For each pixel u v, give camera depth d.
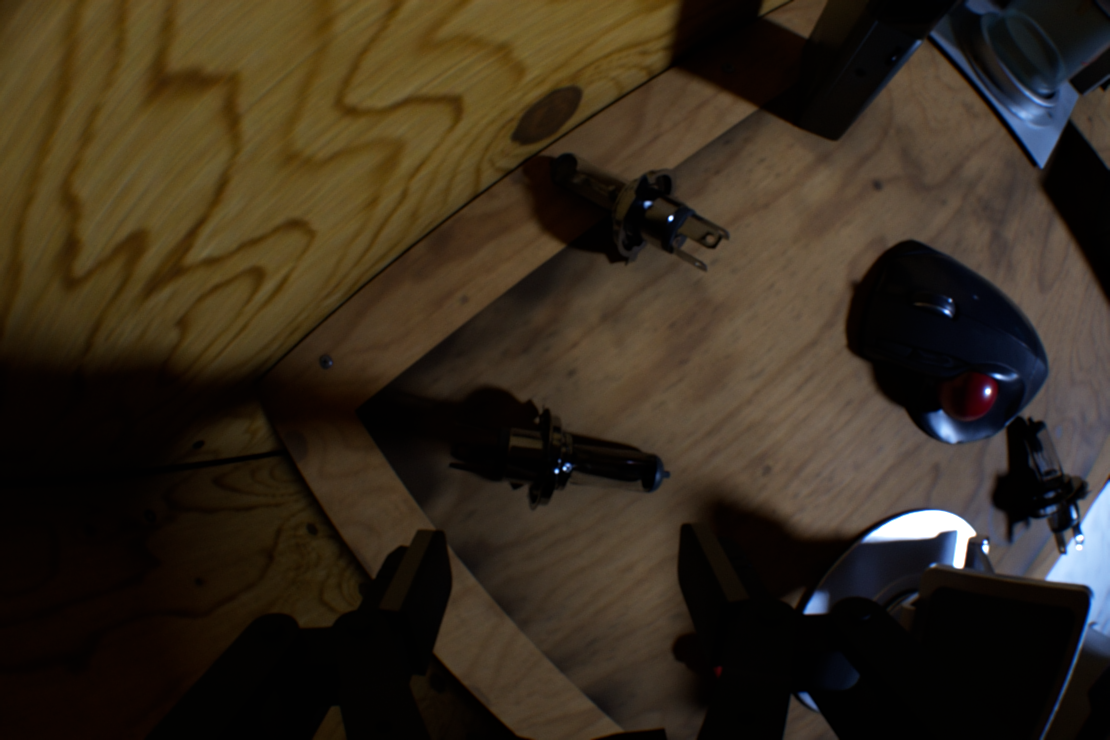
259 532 0.247
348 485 0.203
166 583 0.151
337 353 0.215
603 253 0.216
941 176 0.214
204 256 0.126
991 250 0.205
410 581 0.089
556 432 0.171
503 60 0.154
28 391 0.085
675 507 0.194
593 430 0.202
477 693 0.180
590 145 0.227
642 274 0.214
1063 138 0.215
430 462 0.203
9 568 0.066
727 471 0.196
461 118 0.169
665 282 0.212
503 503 0.199
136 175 0.083
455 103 0.159
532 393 0.207
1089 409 0.180
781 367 0.202
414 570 0.093
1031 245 0.203
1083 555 0.231
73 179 0.066
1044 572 0.164
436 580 0.102
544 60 0.169
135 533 0.153
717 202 0.218
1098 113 0.217
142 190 0.088
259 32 0.082
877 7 0.128
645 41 0.199
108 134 0.068
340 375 0.213
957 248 0.206
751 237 0.214
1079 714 0.119
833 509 0.188
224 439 0.240
